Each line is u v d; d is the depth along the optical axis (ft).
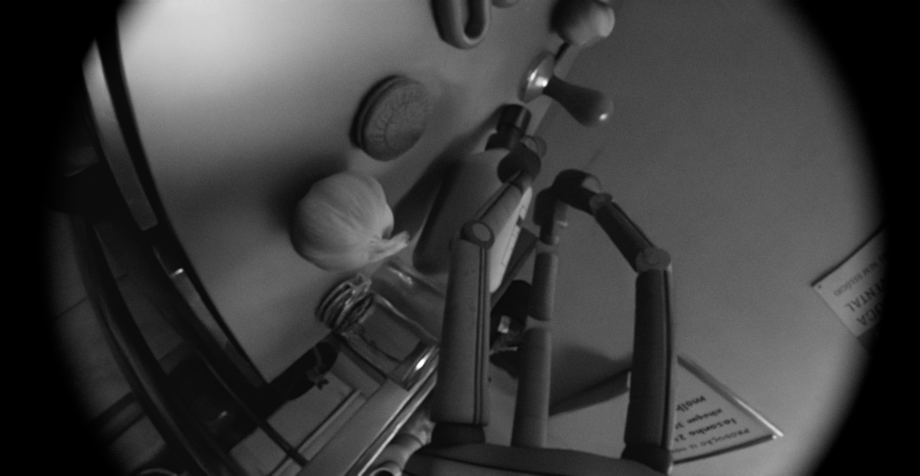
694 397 1.925
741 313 1.482
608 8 0.621
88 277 0.659
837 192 0.902
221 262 0.344
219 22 0.171
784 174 1.045
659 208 1.508
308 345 0.782
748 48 0.887
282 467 3.226
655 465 0.196
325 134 0.375
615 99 1.351
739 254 1.354
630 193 1.560
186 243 0.277
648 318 0.299
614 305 1.980
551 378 2.756
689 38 1.013
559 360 2.562
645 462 0.202
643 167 1.450
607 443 2.824
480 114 0.764
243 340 0.488
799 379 1.379
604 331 2.138
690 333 1.748
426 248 0.716
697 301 1.624
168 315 2.406
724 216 1.320
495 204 0.434
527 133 1.344
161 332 2.943
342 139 0.410
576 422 2.890
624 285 1.863
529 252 1.544
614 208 0.451
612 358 2.228
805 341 1.276
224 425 3.324
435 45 0.426
